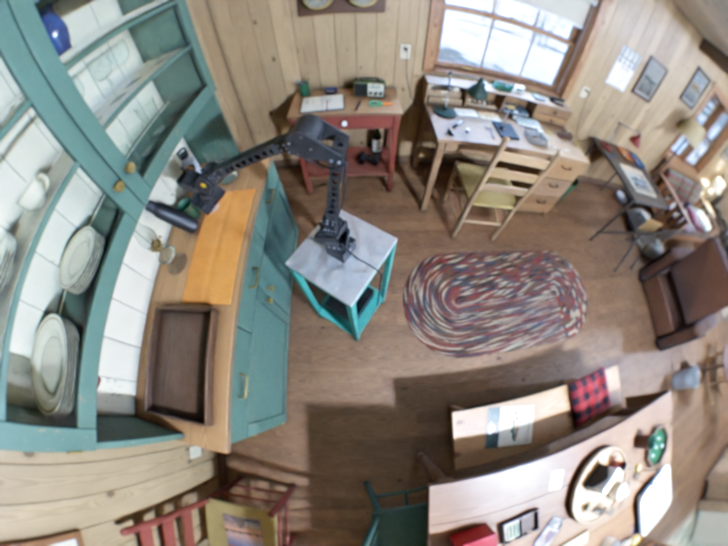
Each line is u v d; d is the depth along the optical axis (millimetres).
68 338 330
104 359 586
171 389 726
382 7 1091
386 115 1501
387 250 1029
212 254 970
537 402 1055
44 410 233
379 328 1703
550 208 1991
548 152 1438
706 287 911
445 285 1826
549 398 1057
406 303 1771
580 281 1820
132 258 786
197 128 1024
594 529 462
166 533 491
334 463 1315
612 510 420
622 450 632
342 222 913
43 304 361
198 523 787
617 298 1739
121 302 717
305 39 1288
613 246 1991
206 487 997
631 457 600
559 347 1593
